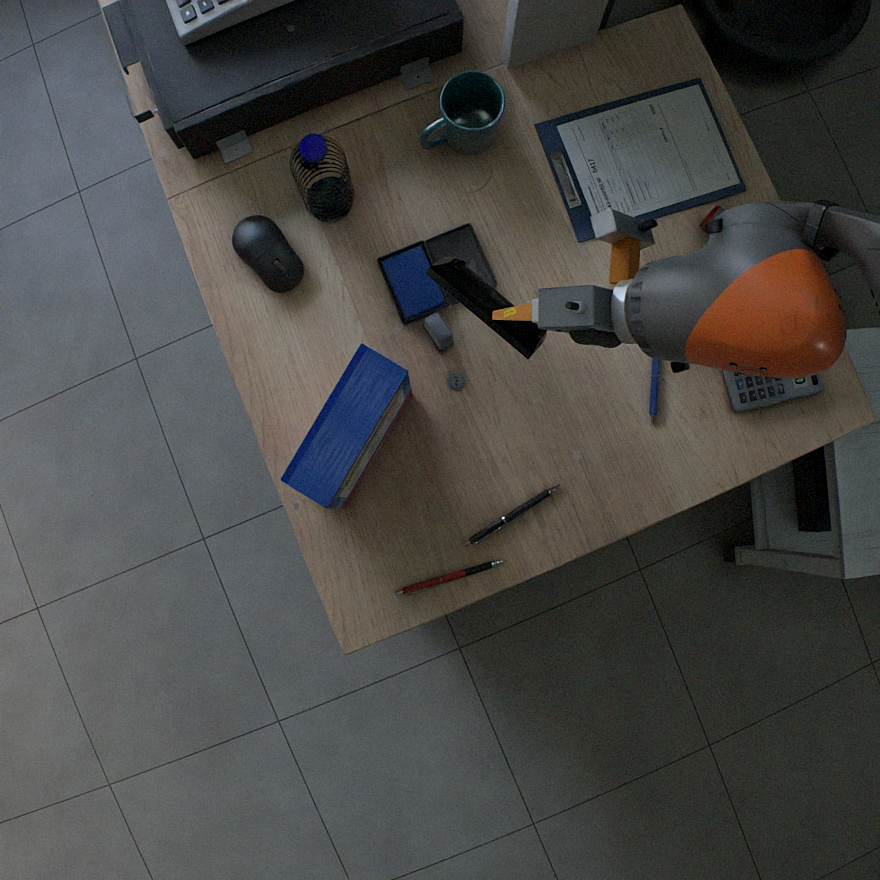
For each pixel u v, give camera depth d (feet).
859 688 6.397
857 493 4.547
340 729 6.370
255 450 6.529
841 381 4.051
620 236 3.149
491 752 6.360
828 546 5.769
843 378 4.052
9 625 6.416
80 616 6.425
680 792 6.336
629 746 6.364
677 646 6.424
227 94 3.812
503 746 6.364
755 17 6.796
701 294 2.861
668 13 4.195
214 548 6.471
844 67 6.793
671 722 6.379
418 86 4.156
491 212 4.107
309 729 6.369
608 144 4.119
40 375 6.568
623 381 4.047
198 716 6.372
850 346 4.610
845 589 6.458
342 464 3.321
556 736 6.370
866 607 6.447
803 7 6.832
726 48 6.453
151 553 6.466
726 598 6.453
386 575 3.975
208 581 6.452
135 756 6.344
